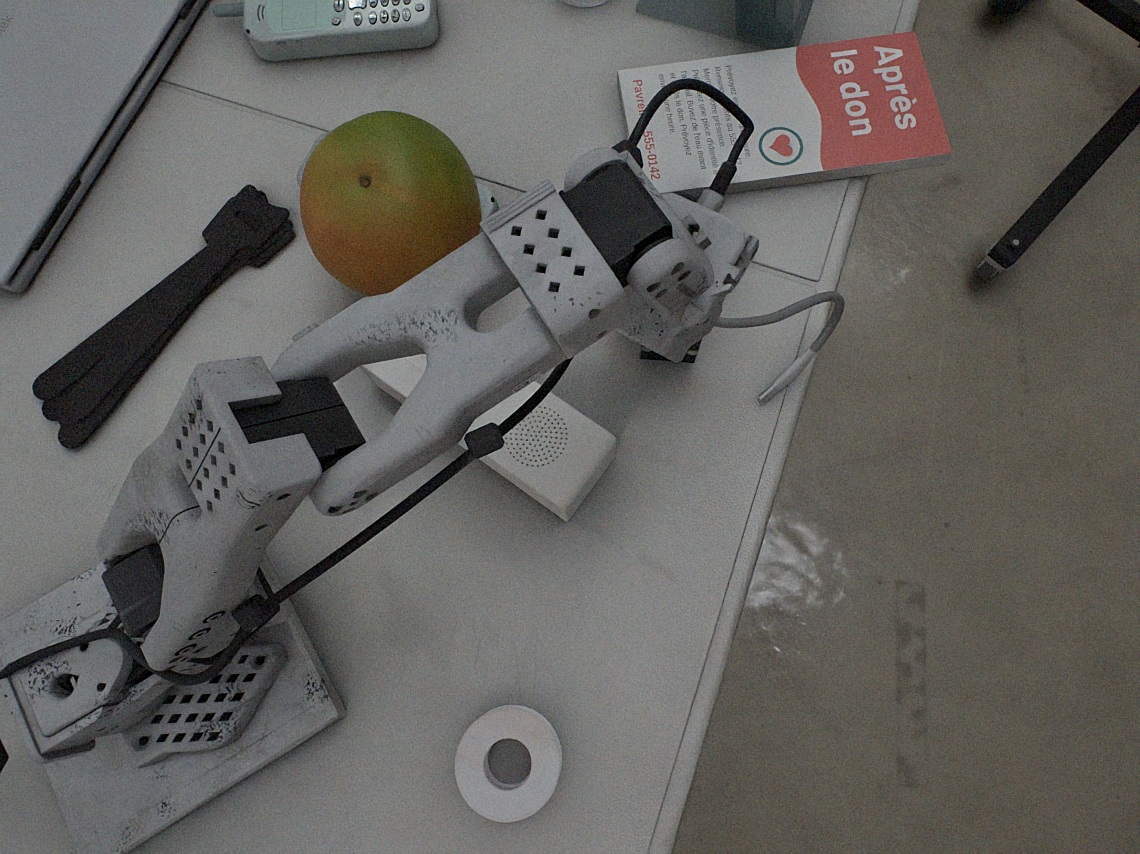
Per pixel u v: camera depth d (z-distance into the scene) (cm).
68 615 43.6
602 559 45.8
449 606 45.2
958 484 121.4
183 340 49.8
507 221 26.2
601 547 46.0
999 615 116.1
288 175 52.9
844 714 112.7
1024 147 137.1
